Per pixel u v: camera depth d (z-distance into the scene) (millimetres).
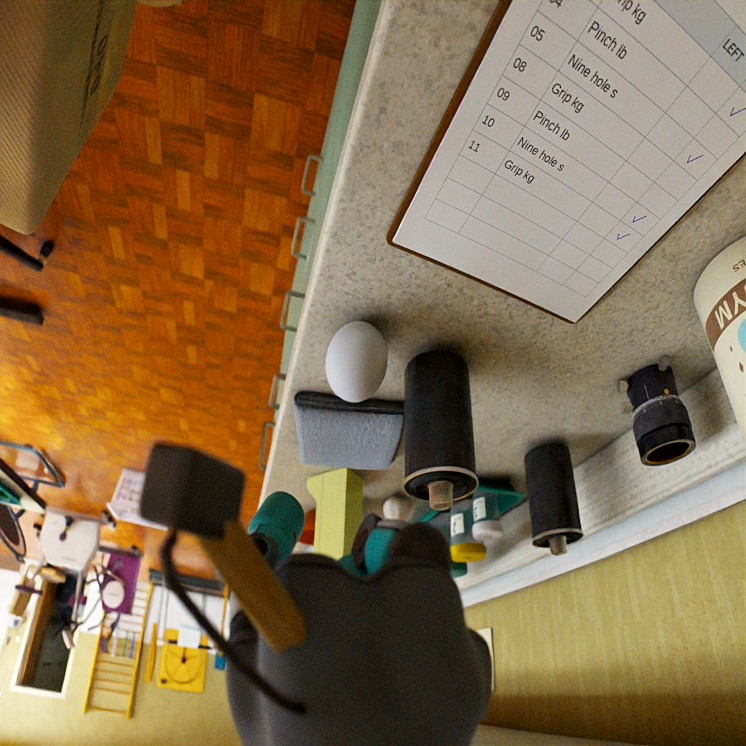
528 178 305
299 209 1490
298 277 1244
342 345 412
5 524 3260
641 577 581
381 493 818
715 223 325
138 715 7715
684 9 209
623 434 618
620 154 282
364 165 312
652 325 429
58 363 2275
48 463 3541
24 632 7581
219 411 2609
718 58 226
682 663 492
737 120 253
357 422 561
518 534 840
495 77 252
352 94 599
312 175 1385
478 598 994
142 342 2099
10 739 6792
